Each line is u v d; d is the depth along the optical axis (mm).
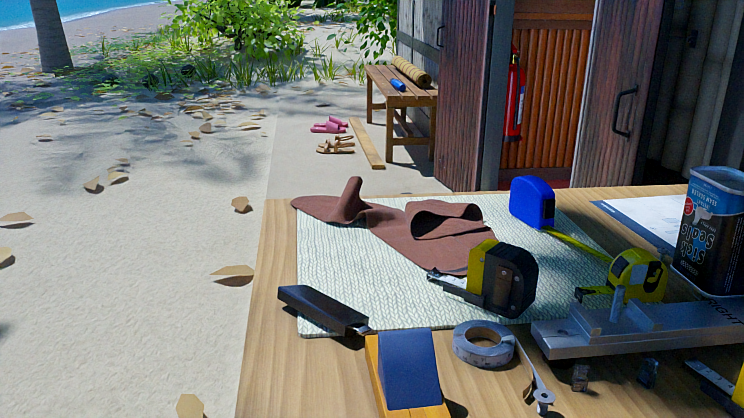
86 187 3100
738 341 473
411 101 3483
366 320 510
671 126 1374
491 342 503
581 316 464
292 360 477
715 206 498
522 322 530
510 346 479
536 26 2987
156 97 5475
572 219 764
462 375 460
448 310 544
